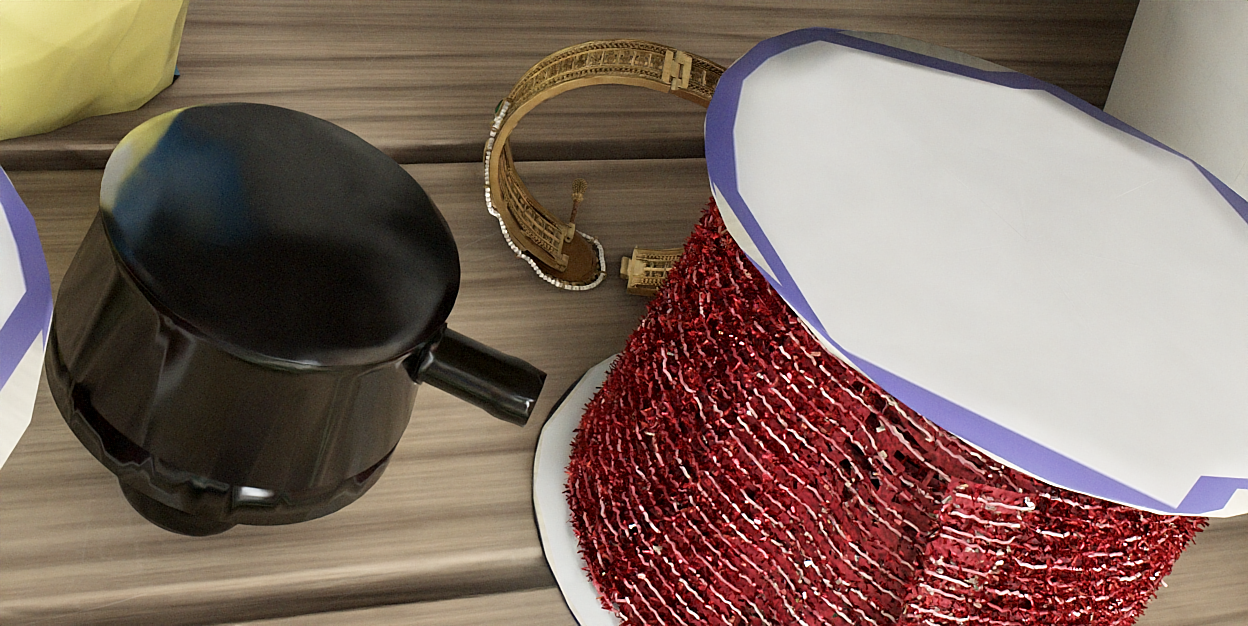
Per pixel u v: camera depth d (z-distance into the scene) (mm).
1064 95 524
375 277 442
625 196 619
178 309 423
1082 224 480
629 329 575
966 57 526
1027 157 495
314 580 484
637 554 485
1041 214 478
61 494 481
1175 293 469
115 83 569
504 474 522
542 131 632
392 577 493
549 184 614
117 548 474
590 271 587
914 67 513
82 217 551
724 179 457
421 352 448
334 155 468
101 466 490
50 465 486
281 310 427
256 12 638
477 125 625
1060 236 474
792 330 445
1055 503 431
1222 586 562
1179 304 466
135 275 427
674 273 496
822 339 426
